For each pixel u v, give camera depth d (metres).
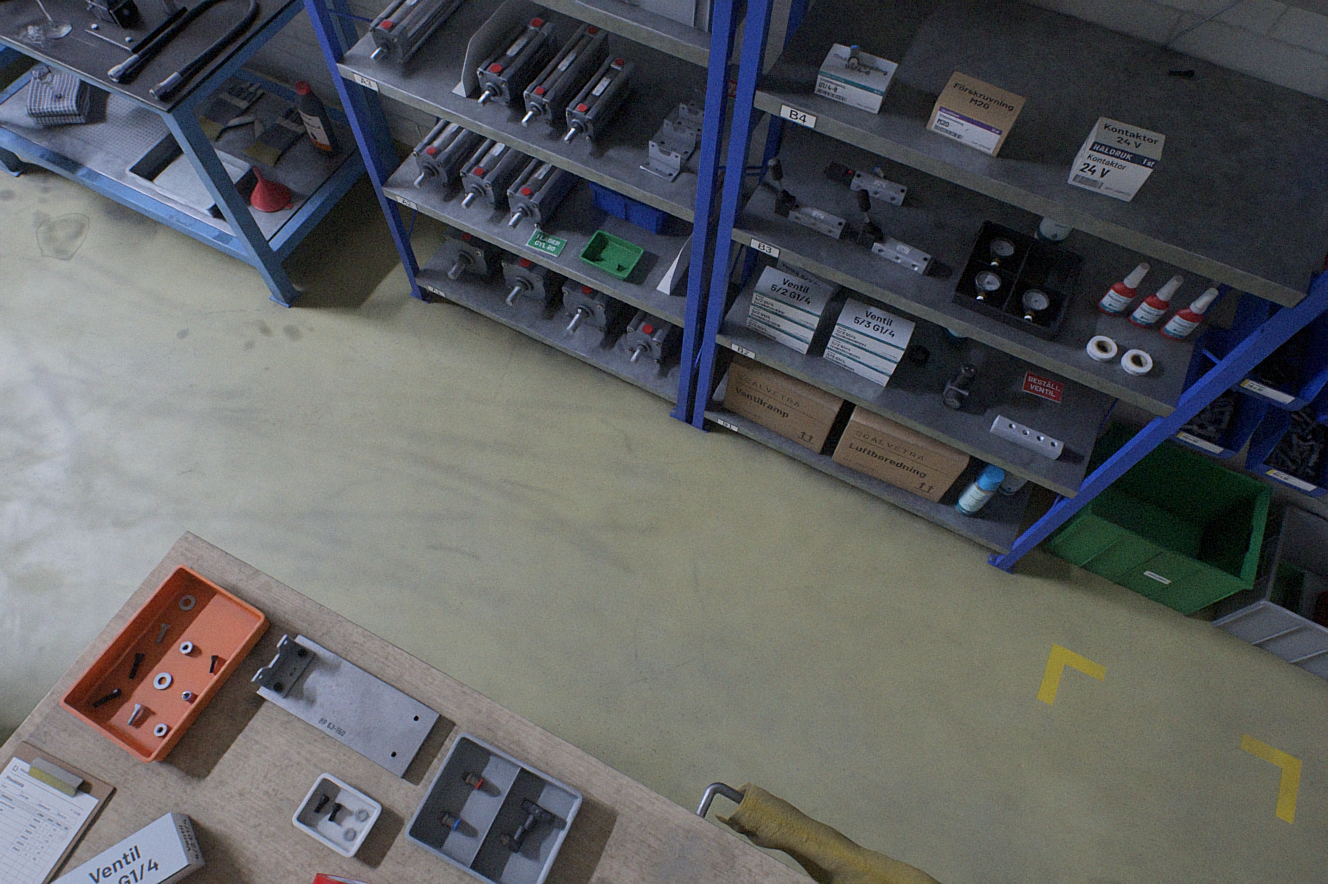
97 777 1.245
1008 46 1.490
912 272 1.686
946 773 2.091
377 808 1.217
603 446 2.474
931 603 2.286
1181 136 1.401
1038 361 1.624
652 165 1.791
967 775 2.091
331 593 2.253
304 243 2.781
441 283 2.576
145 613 1.326
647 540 2.345
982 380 2.023
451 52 1.936
